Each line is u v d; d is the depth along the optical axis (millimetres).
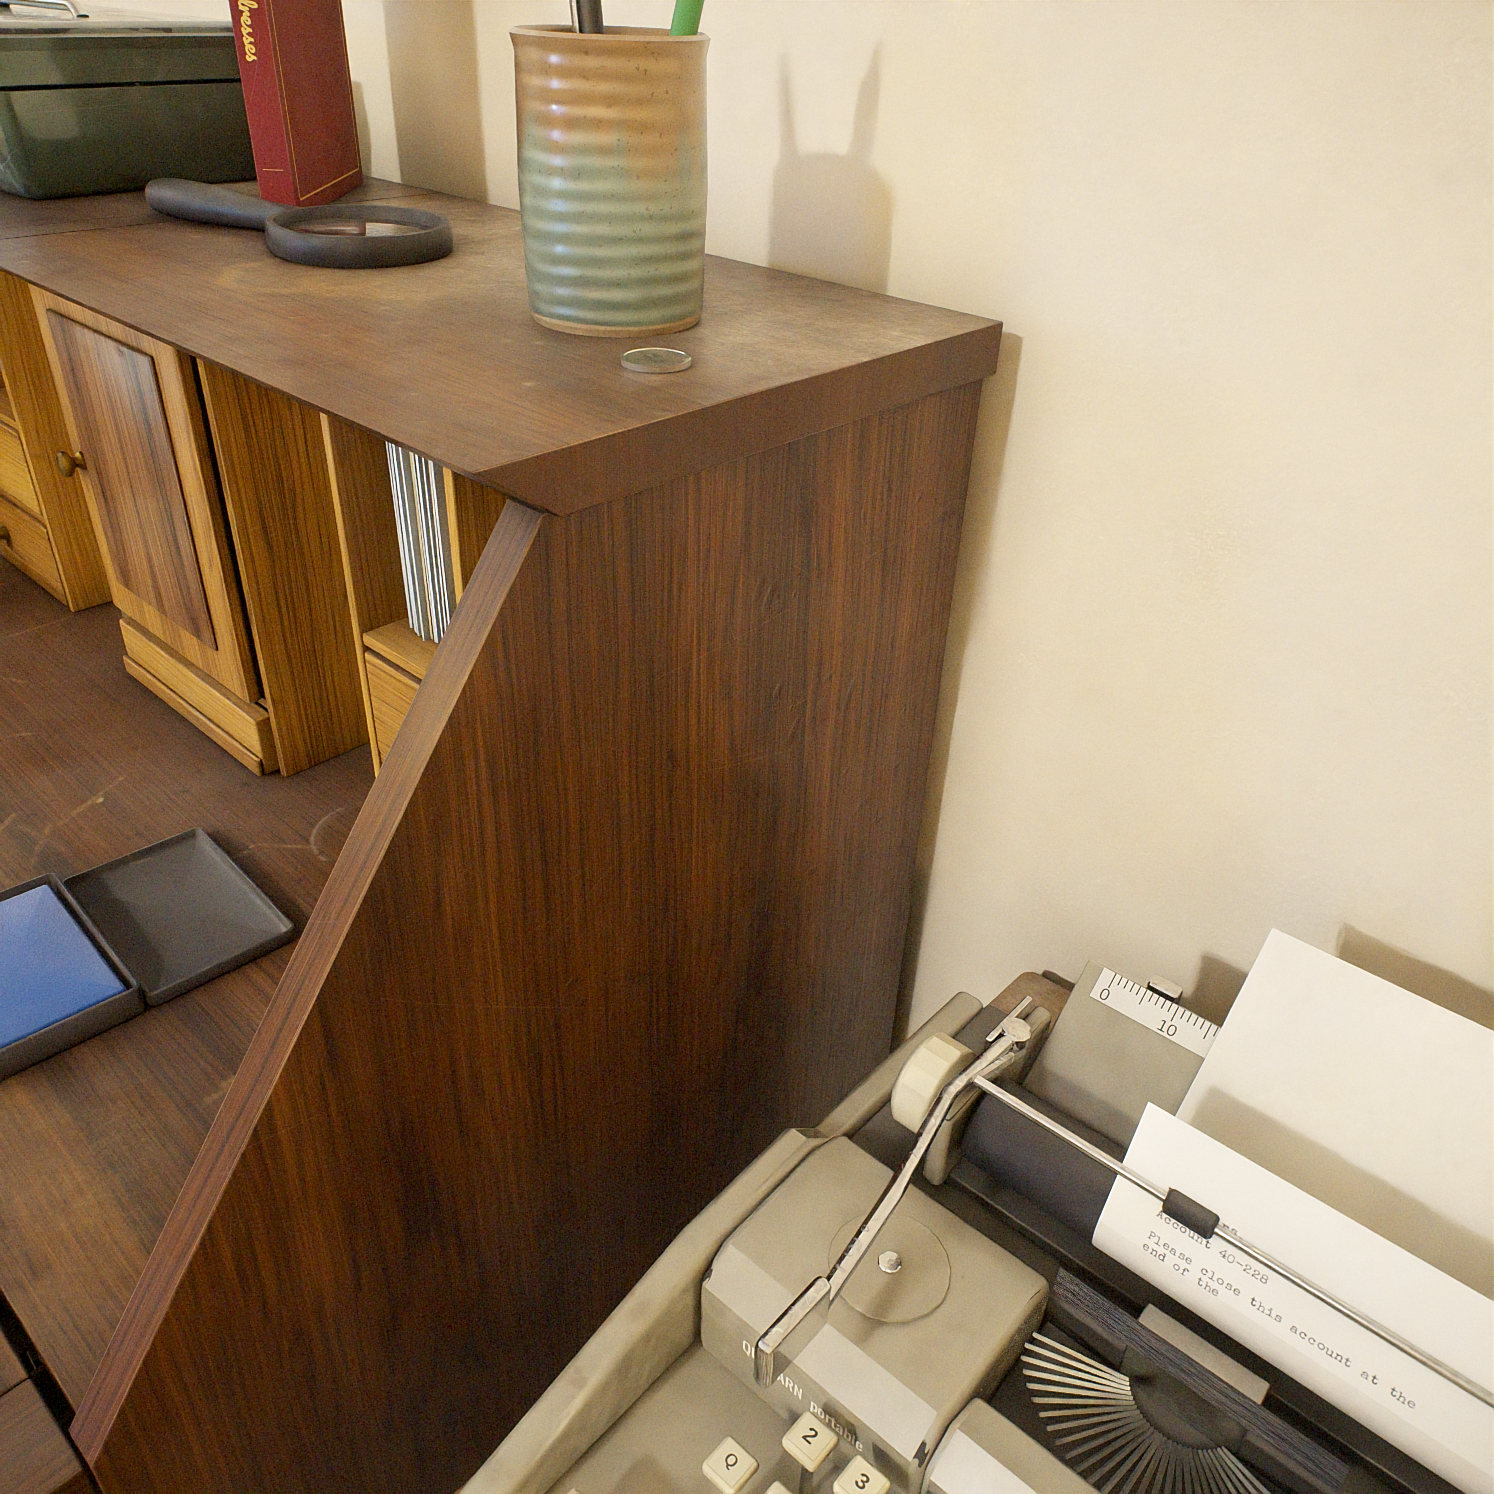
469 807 395
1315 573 475
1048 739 593
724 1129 619
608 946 482
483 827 403
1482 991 492
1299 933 539
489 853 410
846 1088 714
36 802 681
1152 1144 384
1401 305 420
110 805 681
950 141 512
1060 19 462
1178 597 518
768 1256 398
